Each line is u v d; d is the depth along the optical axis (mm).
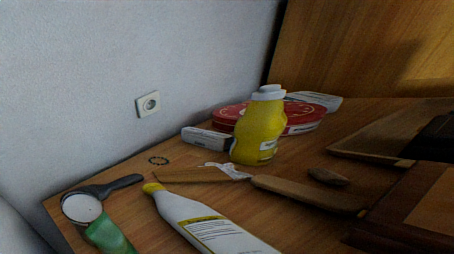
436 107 287
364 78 382
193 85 438
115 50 329
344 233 191
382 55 351
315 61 419
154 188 302
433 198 157
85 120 373
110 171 430
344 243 183
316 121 316
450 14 287
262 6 404
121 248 170
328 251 183
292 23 413
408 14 311
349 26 361
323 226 202
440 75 320
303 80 451
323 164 267
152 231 263
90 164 434
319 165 268
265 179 255
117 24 309
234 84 491
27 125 333
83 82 334
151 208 299
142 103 395
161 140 488
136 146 463
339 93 419
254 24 420
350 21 357
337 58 393
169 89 416
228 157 343
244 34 422
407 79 346
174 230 253
